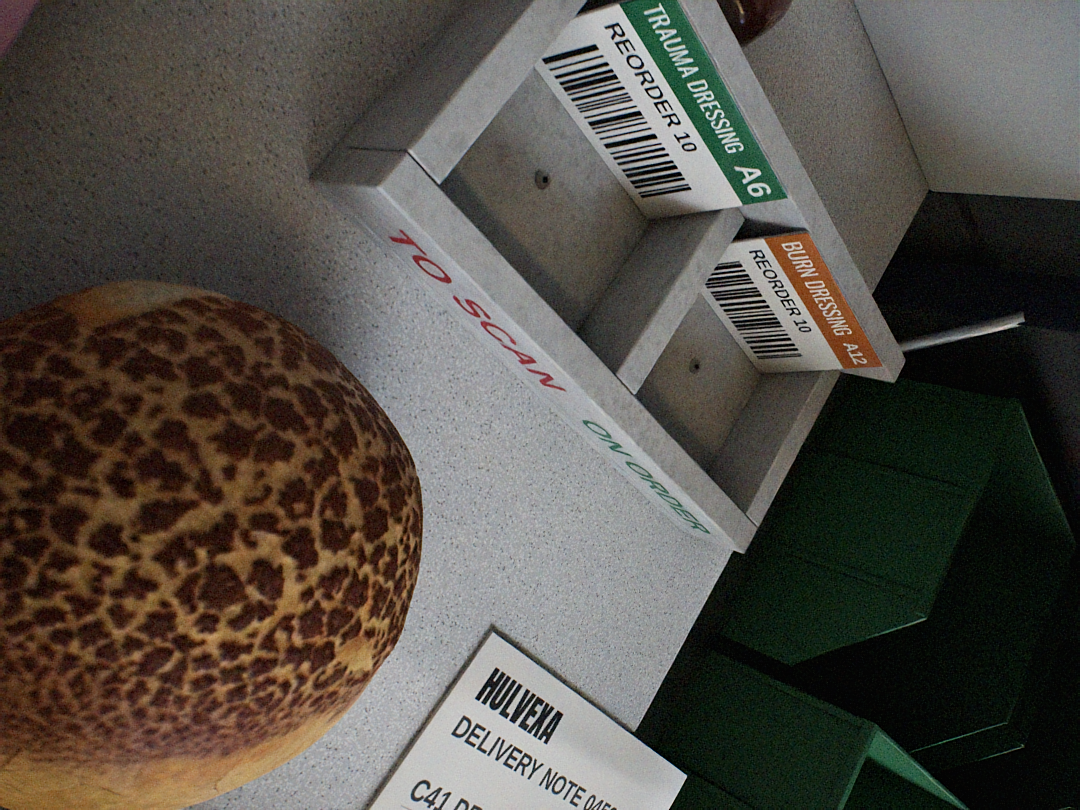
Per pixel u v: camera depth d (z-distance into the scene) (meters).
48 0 0.191
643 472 0.329
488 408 0.296
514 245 0.285
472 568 0.303
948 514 0.560
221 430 0.175
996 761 0.906
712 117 0.279
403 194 0.224
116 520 0.162
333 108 0.241
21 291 0.197
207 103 0.218
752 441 0.378
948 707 0.694
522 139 0.281
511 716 0.325
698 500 0.334
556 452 0.322
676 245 0.315
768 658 0.565
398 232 0.238
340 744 0.276
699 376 0.365
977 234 0.541
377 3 0.245
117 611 0.162
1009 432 0.618
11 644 0.157
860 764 0.497
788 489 0.619
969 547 0.760
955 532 0.546
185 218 0.218
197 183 0.219
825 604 0.560
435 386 0.279
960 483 0.568
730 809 0.513
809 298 0.342
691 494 0.330
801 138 0.398
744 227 0.332
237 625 0.175
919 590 0.540
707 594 0.405
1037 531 0.738
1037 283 0.507
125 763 0.172
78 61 0.197
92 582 0.160
